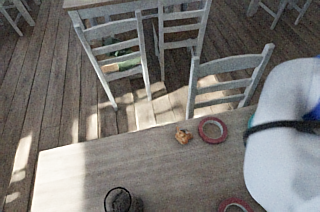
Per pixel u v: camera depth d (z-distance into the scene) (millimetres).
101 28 986
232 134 719
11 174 1428
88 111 1711
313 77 174
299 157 143
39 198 626
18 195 1336
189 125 750
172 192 615
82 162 688
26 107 1776
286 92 178
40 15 2696
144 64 1356
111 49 1137
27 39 2386
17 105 1794
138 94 1792
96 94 1819
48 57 2166
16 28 2335
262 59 820
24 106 1783
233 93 1739
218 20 2397
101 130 1595
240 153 676
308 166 137
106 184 640
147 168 663
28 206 1295
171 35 1551
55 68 2056
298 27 2232
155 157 684
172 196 609
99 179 651
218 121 731
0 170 1445
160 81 1870
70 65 2070
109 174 659
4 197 1333
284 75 189
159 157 683
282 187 143
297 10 2202
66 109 1737
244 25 2316
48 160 699
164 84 1846
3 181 1397
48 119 1685
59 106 1761
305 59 192
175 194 611
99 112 1700
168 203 598
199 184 625
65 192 633
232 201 574
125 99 1766
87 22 2530
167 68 1965
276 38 2142
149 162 675
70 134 1588
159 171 655
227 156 672
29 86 1925
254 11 2412
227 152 680
